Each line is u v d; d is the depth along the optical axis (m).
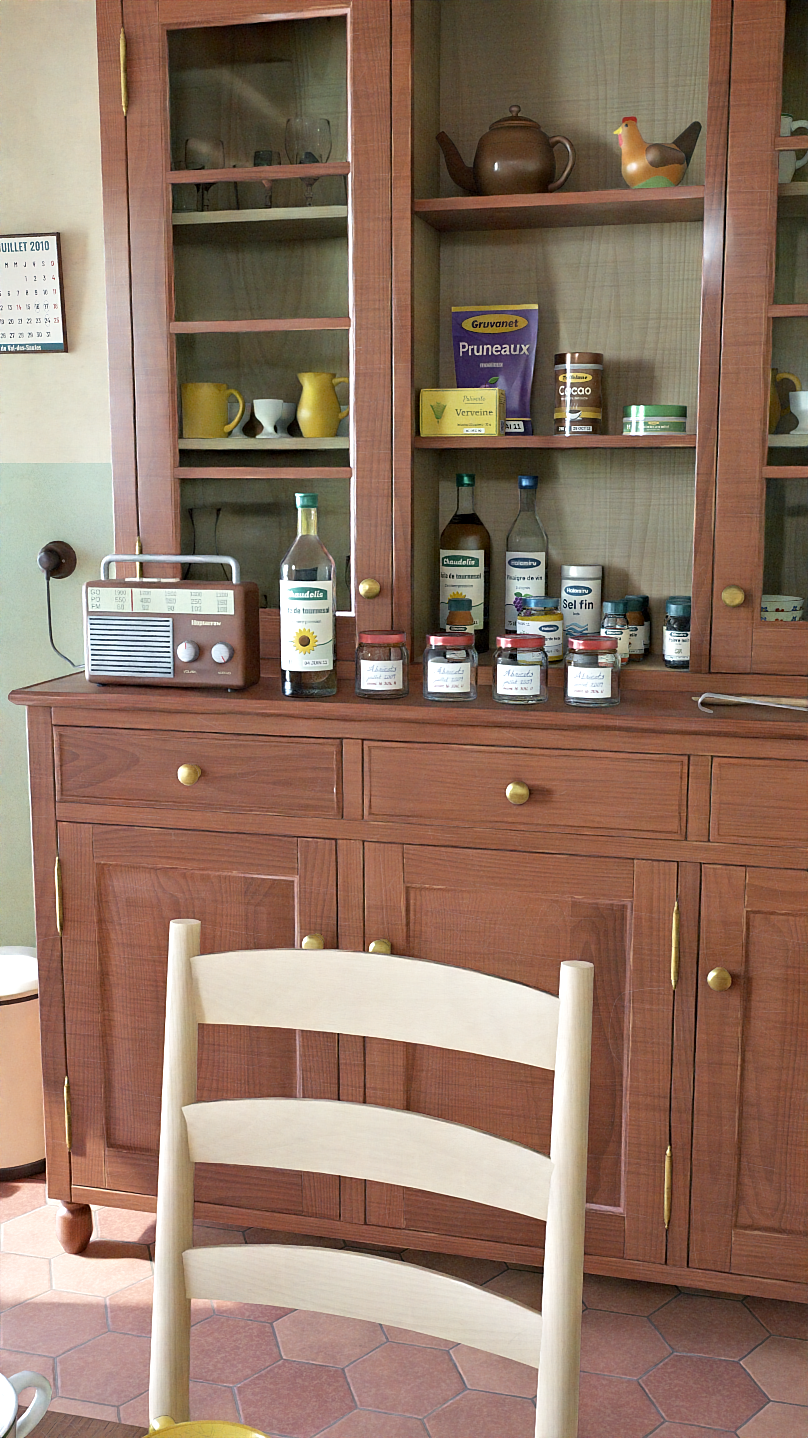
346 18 2.160
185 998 1.213
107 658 2.224
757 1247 2.066
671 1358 2.098
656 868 2.015
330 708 2.080
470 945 2.104
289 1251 1.205
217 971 1.212
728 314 2.084
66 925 2.268
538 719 2.005
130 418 2.342
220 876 2.194
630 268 2.327
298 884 2.157
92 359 2.618
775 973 1.998
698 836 1.993
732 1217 2.069
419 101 2.232
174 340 2.308
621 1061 2.079
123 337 2.323
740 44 2.023
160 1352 1.223
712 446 2.119
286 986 1.204
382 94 2.158
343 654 2.314
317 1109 1.195
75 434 2.649
